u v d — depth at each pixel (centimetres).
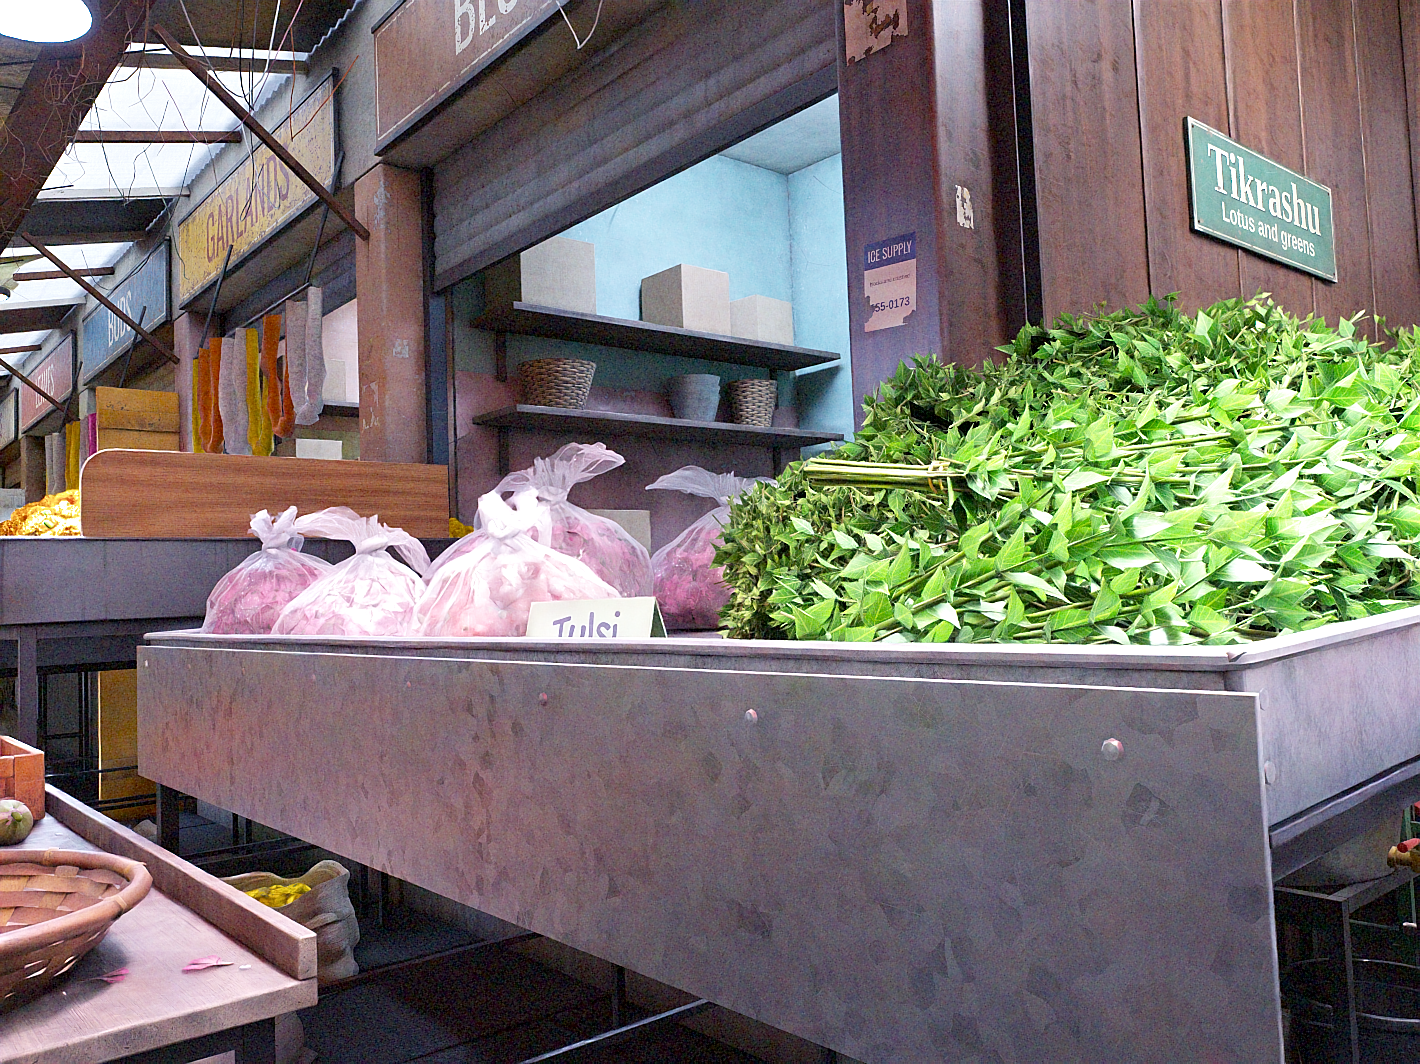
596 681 57.4
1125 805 34.9
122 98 419.5
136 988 76.6
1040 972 37.2
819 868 45.1
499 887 64.8
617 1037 165.6
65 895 90.2
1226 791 32.5
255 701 97.8
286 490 198.0
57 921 71.2
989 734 38.8
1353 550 49.4
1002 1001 38.3
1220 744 32.6
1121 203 230.8
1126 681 36.1
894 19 198.7
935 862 40.6
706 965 50.5
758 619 105.7
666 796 52.8
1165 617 38.8
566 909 59.4
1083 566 45.7
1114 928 35.2
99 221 568.8
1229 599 58.8
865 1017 43.1
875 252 201.6
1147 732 34.4
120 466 180.9
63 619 173.6
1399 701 42.1
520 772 63.1
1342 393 51.1
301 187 413.8
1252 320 90.2
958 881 39.8
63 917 72.1
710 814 50.3
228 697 103.6
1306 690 36.7
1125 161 233.1
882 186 200.6
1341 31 319.1
